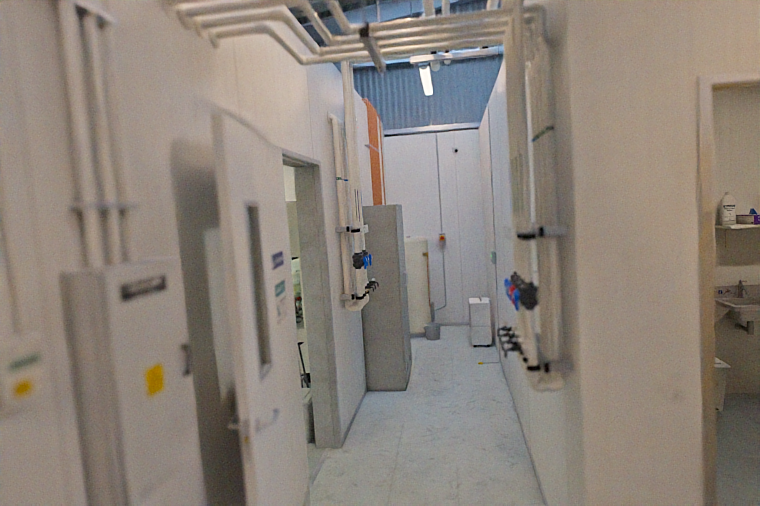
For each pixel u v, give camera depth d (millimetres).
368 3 7312
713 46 1722
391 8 7148
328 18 7250
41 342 1070
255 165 2026
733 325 4146
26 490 1061
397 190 7346
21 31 1113
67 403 1184
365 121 5766
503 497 3003
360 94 7461
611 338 1854
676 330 1822
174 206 1688
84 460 1221
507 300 4447
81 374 1200
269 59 2692
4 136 1034
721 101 4005
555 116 2075
